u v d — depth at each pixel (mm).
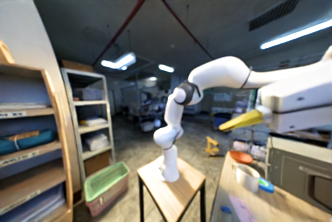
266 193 515
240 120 233
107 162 1752
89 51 3656
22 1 958
